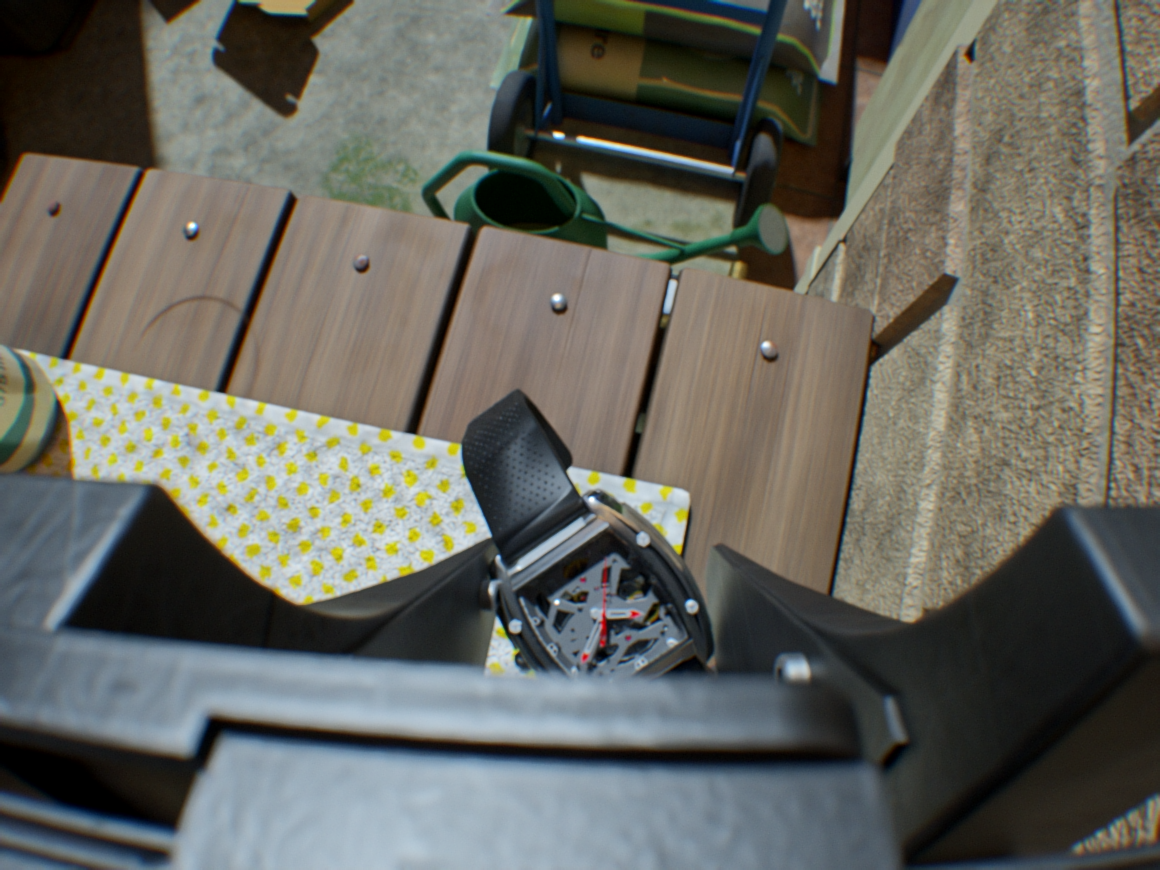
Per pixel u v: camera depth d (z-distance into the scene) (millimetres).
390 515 295
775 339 312
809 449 301
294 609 58
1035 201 181
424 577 105
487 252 325
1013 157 199
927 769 52
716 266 1154
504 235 326
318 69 1268
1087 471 138
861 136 1060
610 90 1154
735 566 122
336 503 297
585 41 1126
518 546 132
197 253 331
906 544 224
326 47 1279
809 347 310
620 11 1037
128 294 328
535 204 1105
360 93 1251
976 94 237
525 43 1176
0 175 1243
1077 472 139
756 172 985
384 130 1231
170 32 1311
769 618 98
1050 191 173
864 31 1250
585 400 309
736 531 295
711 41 1044
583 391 309
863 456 291
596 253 323
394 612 84
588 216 953
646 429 306
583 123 1219
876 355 317
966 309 218
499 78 1199
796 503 296
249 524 297
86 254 334
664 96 1139
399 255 326
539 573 131
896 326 290
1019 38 203
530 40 1158
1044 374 162
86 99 1286
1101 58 157
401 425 309
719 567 134
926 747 52
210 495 300
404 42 1273
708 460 301
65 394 312
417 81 1252
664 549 129
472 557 125
